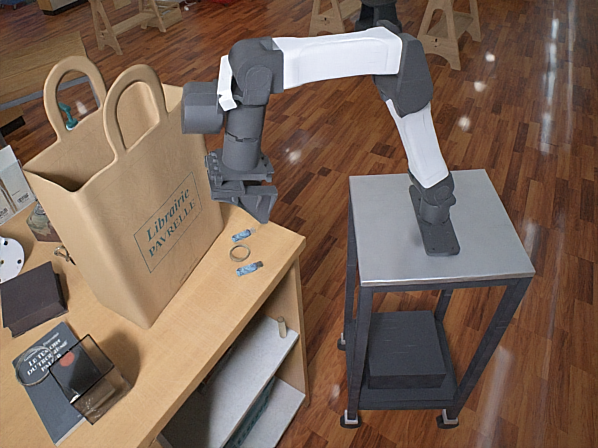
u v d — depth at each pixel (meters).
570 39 3.292
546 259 1.602
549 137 2.263
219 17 4.789
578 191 1.881
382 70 0.584
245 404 0.862
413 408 1.075
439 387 1.084
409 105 0.608
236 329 0.656
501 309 0.781
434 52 3.153
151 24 4.826
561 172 2.011
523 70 2.951
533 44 3.293
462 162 2.209
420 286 0.741
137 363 0.611
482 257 0.741
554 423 1.117
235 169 0.608
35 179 0.534
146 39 4.499
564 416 1.127
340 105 2.872
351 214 1.033
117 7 4.259
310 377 1.371
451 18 2.924
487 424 1.145
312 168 2.353
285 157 2.469
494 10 4.037
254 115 0.572
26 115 3.366
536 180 1.997
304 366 1.111
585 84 2.675
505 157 2.184
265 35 4.133
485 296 1.519
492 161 2.175
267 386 1.064
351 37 0.572
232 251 0.790
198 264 0.772
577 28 3.463
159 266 0.660
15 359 0.618
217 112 0.558
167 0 5.165
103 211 0.531
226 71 0.571
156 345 0.636
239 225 0.845
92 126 0.653
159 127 0.605
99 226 0.527
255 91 0.533
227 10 4.973
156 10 4.522
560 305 1.421
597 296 1.422
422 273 0.737
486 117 2.523
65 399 0.557
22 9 6.786
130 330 0.663
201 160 0.723
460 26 3.276
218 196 0.587
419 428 1.170
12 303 0.683
